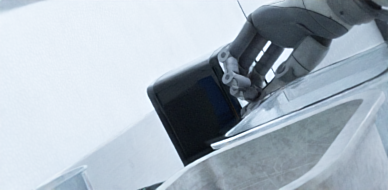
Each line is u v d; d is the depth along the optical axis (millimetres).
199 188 546
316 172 368
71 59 1122
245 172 546
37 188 920
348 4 734
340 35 779
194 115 881
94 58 1170
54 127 1035
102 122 1126
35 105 1021
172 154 1184
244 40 829
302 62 798
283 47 843
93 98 1130
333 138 514
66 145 1041
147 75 1273
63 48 1117
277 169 535
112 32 1237
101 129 1117
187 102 880
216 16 1571
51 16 1122
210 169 552
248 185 547
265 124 896
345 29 770
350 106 503
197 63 870
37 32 1082
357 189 418
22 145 972
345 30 772
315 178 363
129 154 1094
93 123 1107
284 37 825
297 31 806
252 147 540
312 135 519
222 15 1596
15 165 949
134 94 1221
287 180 533
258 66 856
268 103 815
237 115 860
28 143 983
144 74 1267
